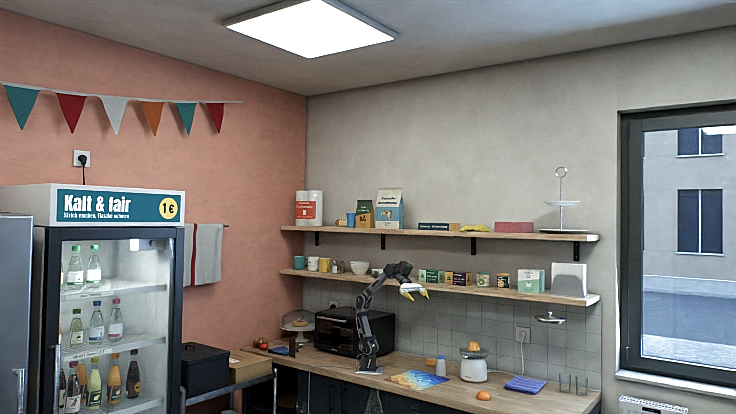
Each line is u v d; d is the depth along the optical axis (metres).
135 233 2.310
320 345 3.480
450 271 3.129
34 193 2.118
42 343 2.029
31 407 2.068
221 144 3.456
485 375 2.899
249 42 2.849
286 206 3.936
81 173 2.734
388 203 3.392
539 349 2.964
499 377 2.989
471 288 2.952
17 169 2.496
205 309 3.351
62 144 2.659
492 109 3.191
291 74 3.474
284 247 3.918
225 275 3.479
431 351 3.371
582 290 2.657
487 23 2.513
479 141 3.234
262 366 3.157
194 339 3.285
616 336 2.754
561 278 2.721
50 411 2.029
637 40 2.711
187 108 3.179
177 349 2.477
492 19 2.462
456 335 3.271
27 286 1.947
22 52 2.514
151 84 3.054
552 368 2.918
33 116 2.552
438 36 2.704
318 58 3.114
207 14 2.463
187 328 3.244
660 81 2.659
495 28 2.577
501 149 3.148
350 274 3.572
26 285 1.945
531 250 3.020
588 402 2.601
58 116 2.644
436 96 3.424
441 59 3.091
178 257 2.482
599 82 2.832
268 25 2.511
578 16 2.408
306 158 4.090
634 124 2.804
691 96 2.577
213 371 2.876
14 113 2.436
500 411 2.457
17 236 1.921
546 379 2.936
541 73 3.020
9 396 1.899
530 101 3.053
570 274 2.702
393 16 2.447
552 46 2.827
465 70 3.307
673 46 2.630
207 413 3.362
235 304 3.546
